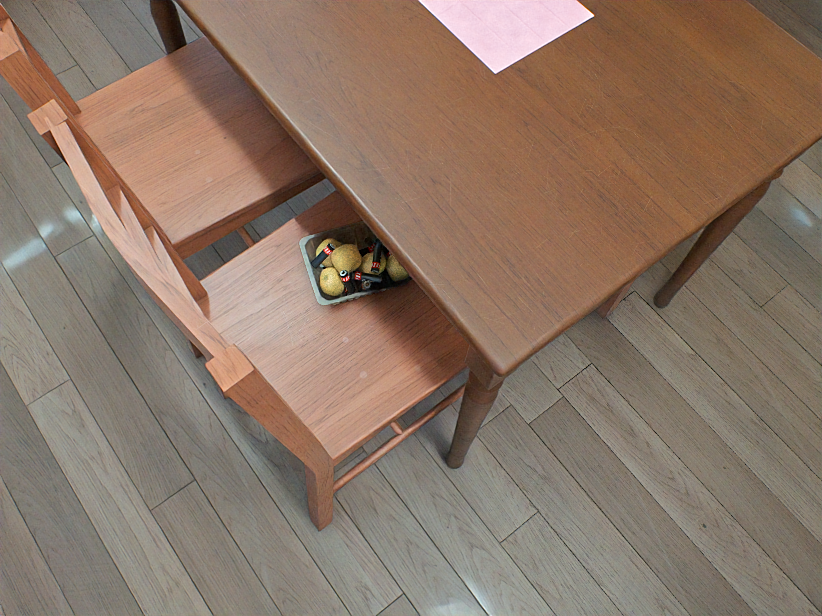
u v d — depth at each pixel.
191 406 1.625
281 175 1.352
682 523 1.548
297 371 1.187
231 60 1.090
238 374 0.663
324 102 1.054
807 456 1.618
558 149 1.031
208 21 1.116
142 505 1.529
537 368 1.689
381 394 1.175
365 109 1.051
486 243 0.960
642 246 0.966
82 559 1.479
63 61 2.046
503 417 1.636
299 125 1.035
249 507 1.534
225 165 1.358
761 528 1.547
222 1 1.136
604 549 1.519
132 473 1.557
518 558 1.506
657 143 1.041
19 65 0.835
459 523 1.533
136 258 0.711
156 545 1.495
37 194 1.853
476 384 1.071
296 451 0.955
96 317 1.711
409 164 1.012
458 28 1.125
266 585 1.469
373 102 1.057
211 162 1.360
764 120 1.066
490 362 0.894
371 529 1.522
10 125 1.945
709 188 1.010
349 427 1.150
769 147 1.044
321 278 1.208
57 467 1.557
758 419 1.653
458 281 0.935
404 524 1.529
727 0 1.171
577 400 1.660
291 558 1.493
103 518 1.515
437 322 1.233
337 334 1.218
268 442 1.595
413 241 0.958
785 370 1.706
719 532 1.542
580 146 1.034
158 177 1.342
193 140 1.381
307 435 0.932
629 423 1.640
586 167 1.019
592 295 0.932
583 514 1.549
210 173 1.350
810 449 1.625
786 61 1.118
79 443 1.581
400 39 1.112
